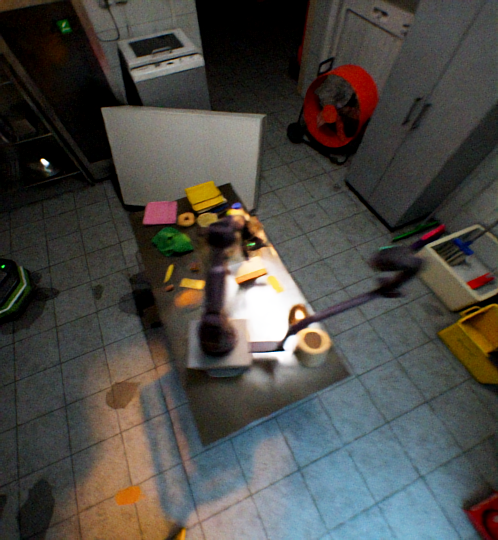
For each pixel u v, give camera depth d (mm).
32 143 2571
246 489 1454
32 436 1614
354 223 2313
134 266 2179
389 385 1680
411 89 1577
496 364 1459
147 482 1485
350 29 2415
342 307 662
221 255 678
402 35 2015
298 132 2714
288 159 2746
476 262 2028
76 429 1624
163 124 1861
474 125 1359
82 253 2262
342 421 1593
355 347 1801
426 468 1470
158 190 2183
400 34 2025
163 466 1518
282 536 1357
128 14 2081
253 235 988
